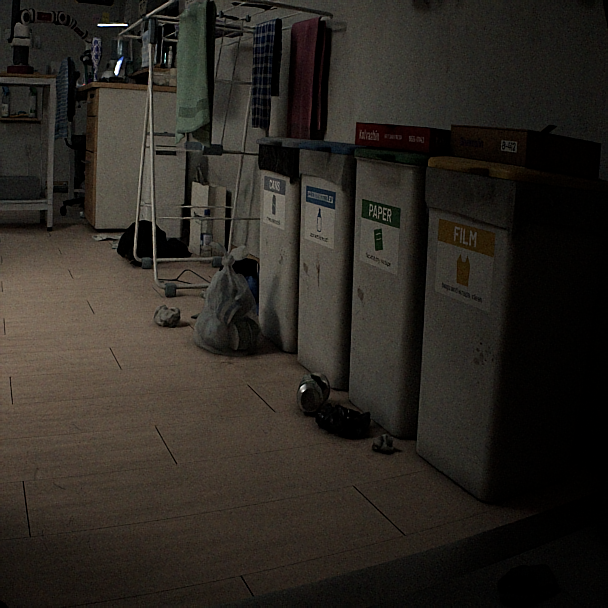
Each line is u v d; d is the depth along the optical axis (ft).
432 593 3.283
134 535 3.476
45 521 3.471
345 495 4.124
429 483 4.347
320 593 3.179
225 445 4.645
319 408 5.443
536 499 4.197
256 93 8.886
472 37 5.734
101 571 3.137
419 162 4.576
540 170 3.831
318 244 5.977
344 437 4.947
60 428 4.593
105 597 2.955
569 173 3.931
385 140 4.958
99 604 2.901
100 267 9.859
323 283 5.928
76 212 15.592
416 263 4.730
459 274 4.226
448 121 6.106
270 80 8.419
